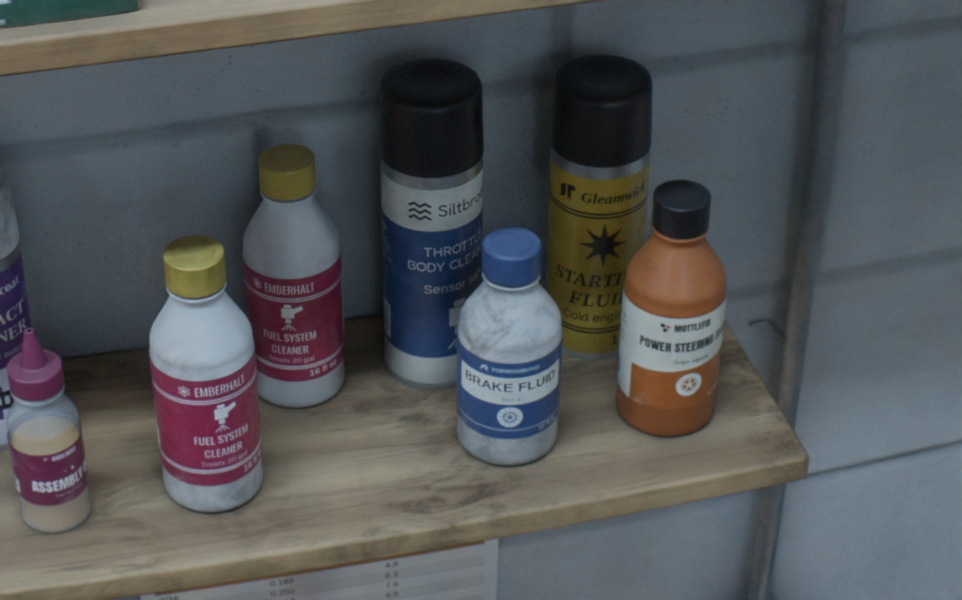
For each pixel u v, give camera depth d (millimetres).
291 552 1062
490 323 1076
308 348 1154
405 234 1139
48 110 1157
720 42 1214
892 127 1271
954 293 1352
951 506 1464
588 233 1158
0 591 1043
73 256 1208
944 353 1379
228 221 1215
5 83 1144
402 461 1126
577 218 1157
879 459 1423
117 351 1248
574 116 1128
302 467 1127
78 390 1208
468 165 1117
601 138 1125
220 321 1044
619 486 1090
